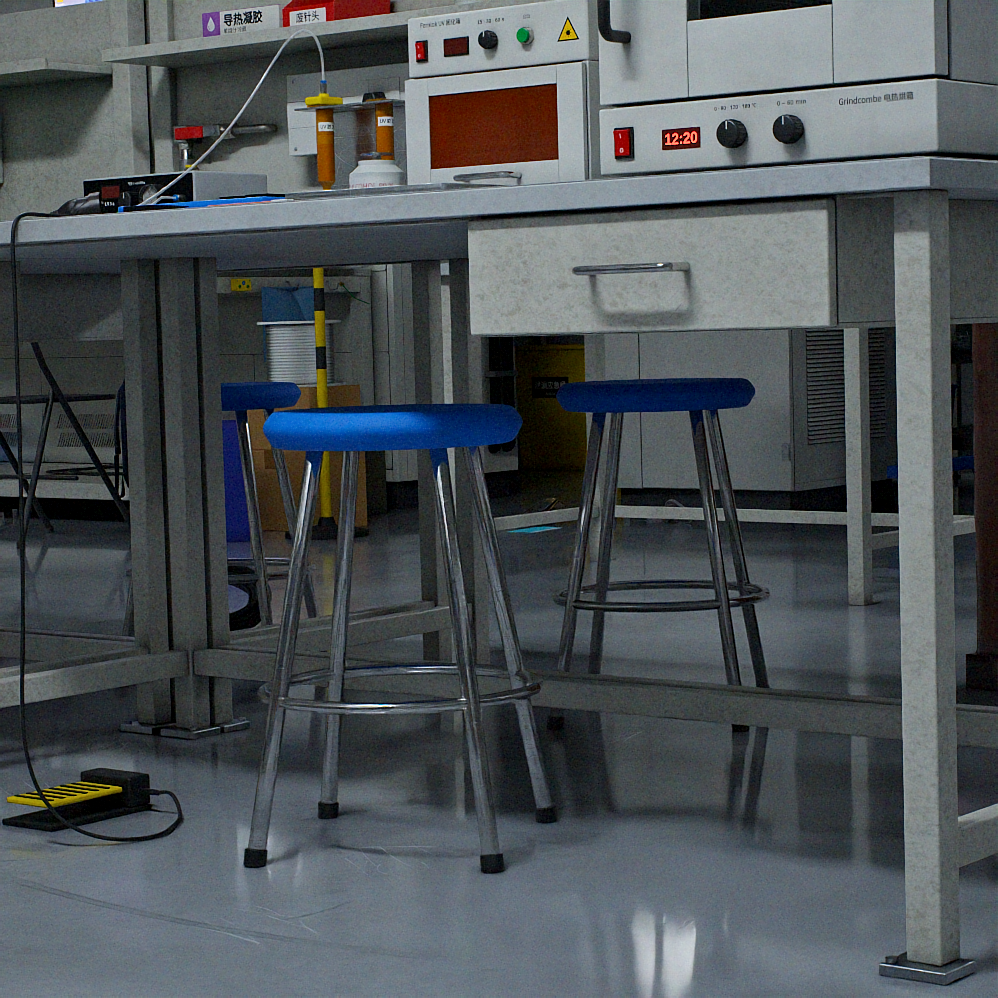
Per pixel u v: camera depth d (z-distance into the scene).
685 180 2.567
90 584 6.587
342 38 3.662
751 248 2.538
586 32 2.999
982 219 2.729
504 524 6.490
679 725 4.058
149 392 4.112
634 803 3.419
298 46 3.751
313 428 3.032
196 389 4.069
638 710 3.531
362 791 3.563
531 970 2.560
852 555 5.634
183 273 4.041
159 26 4.011
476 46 3.103
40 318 4.910
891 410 8.291
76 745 4.031
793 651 4.903
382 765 3.768
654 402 3.976
